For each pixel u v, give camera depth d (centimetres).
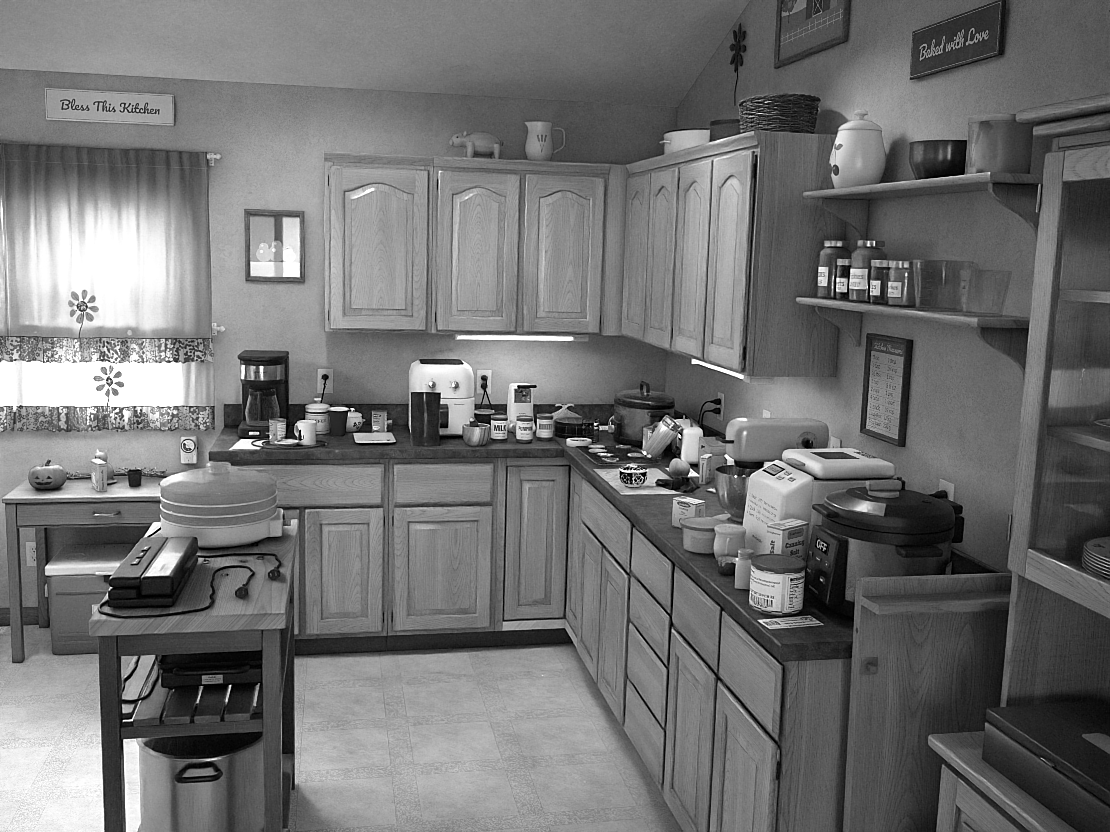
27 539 486.5
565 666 461.2
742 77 432.8
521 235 479.1
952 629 233.7
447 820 334.9
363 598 457.5
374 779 359.2
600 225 483.2
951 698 235.5
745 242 341.2
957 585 232.7
